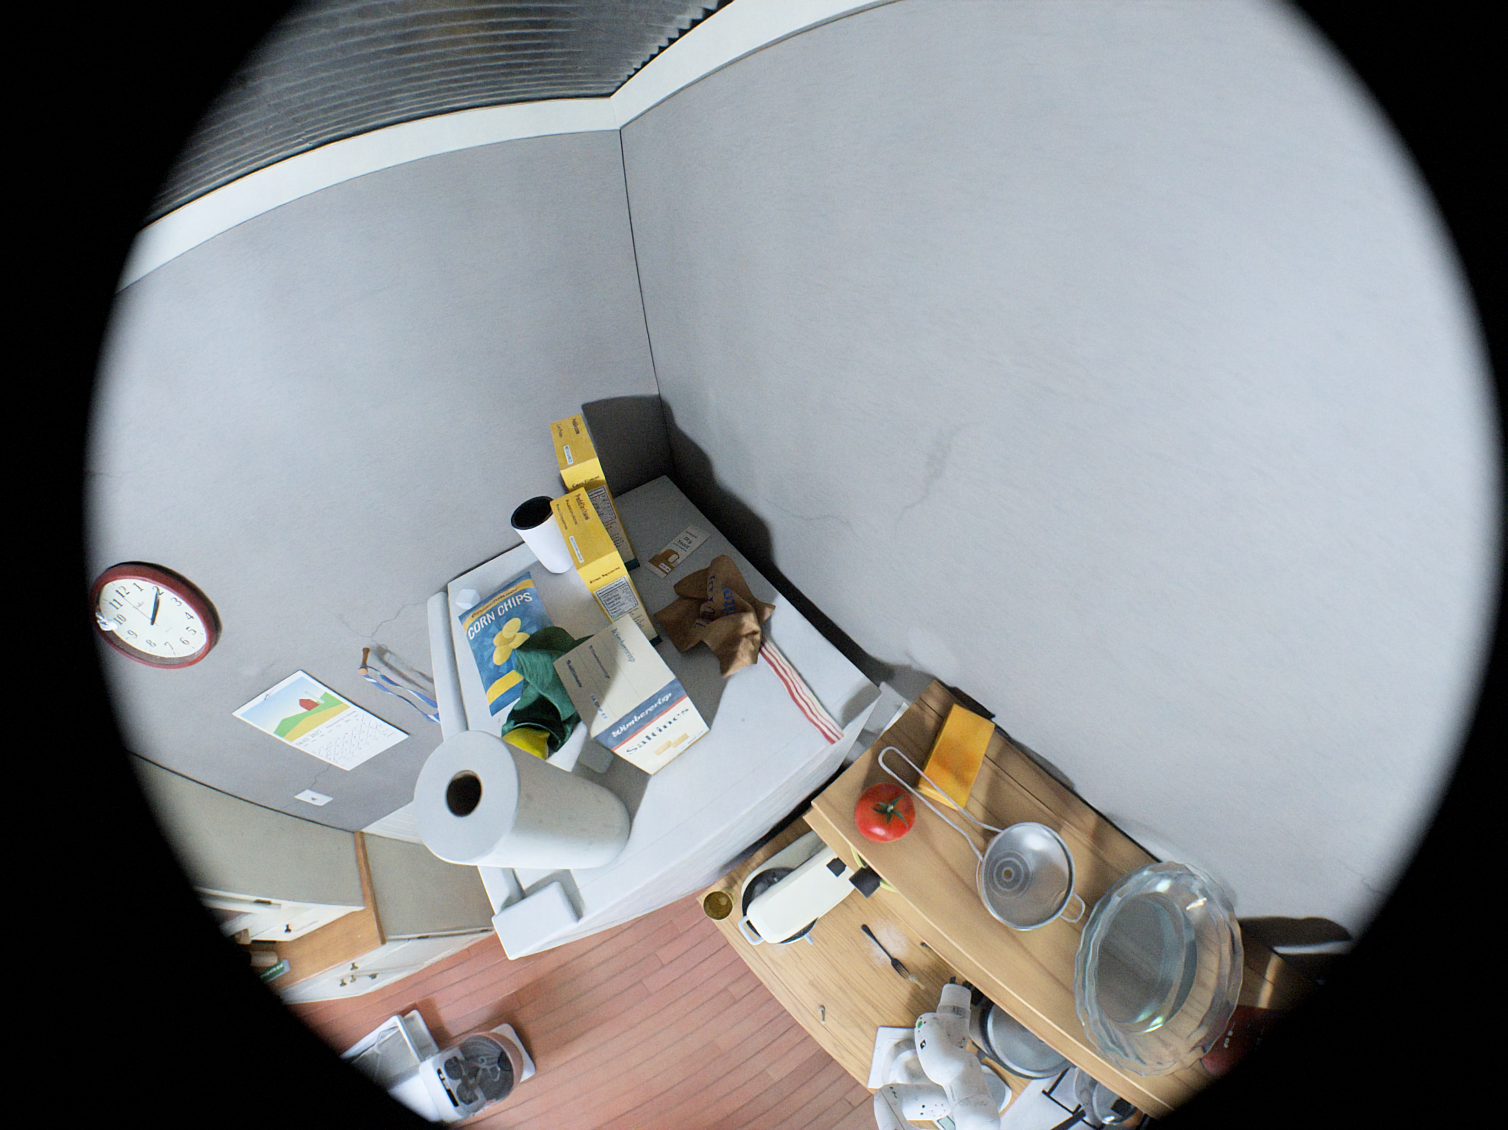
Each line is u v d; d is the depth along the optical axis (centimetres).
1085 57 11.3
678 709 42.3
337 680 57.4
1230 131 8.4
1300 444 12.3
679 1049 78.0
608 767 47.5
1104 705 30.6
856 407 41.9
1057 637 32.9
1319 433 11.2
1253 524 16.0
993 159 19.2
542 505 70.6
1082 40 10.7
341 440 44.7
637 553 79.4
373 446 49.7
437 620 63.3
